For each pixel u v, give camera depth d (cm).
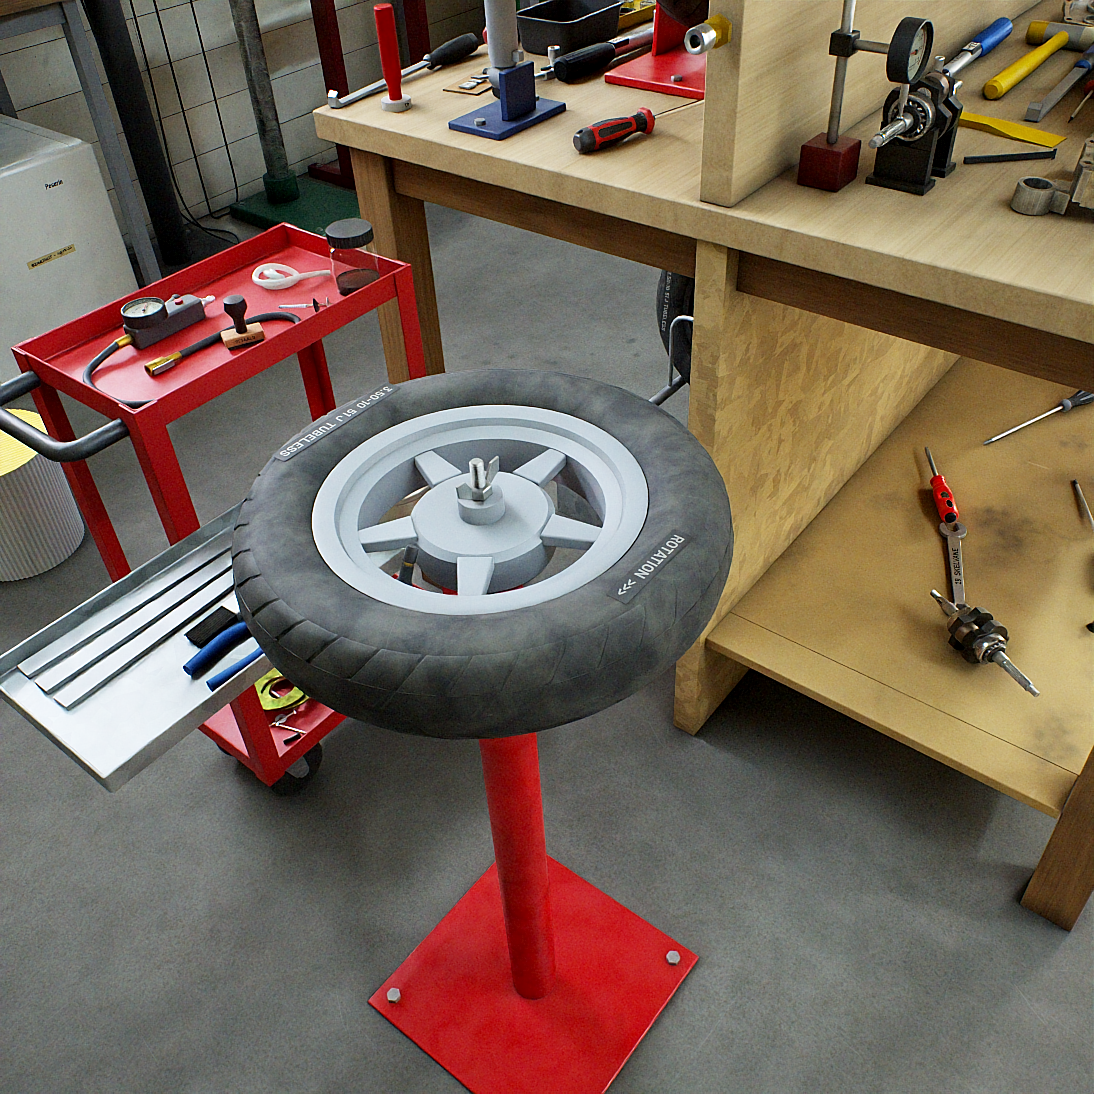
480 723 72.4
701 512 81.4
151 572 114.8
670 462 86.5
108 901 152.0
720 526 81.5
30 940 147.8
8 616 200.5
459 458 96.0
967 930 142.0
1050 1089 126.0
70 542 213.2
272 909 149.7
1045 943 140.1
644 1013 134.9
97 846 159.4
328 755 170.6
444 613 75.6
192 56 322.3
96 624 108.9
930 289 101.5
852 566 167.2
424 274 160.4
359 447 92.3
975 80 140.6
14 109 279.8
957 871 148.9
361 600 76.0
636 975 138.9
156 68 314.6
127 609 110.5
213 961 144.0
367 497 89.6
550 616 73.2
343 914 148.5
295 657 74.8
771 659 152.6
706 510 81.8
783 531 167.0
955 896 146.0
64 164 250.5
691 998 136.7
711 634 157.1
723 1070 129.6
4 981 143.3
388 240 153.7
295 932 146.8
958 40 146.7
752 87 106.1
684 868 151.5
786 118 114.5
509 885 119.6
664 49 152.7
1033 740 139.1
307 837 158.7
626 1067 130.4
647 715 173.8
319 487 88.2
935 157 115.7
